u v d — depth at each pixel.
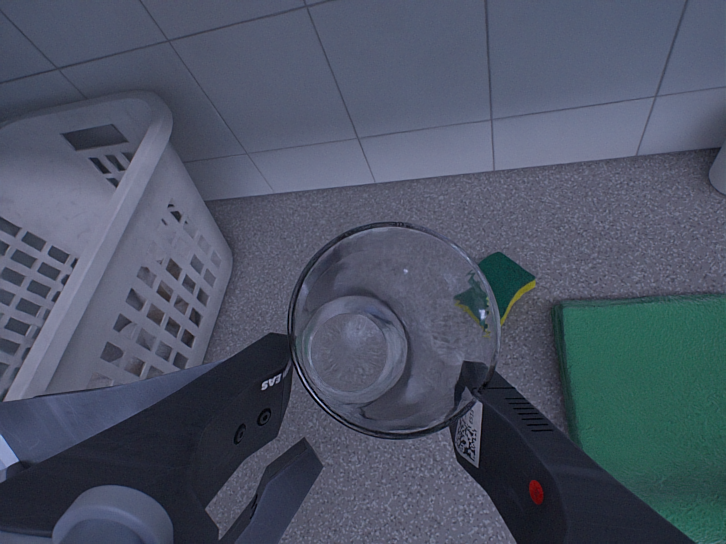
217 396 0.106
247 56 0.560
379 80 0.566
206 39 0.546
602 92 0.540
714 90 0.519
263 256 0.730
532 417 0.118
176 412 0.099
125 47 0.571
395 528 0.469
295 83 0.586
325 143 0.677
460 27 0.492
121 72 0.607
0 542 0.066
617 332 0.448
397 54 0.531
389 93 0.581
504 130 0.610
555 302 0.545
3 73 0.636
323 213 0.740
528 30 0.485
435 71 0.544
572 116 0.576
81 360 0.434
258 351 0.129
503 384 0.133
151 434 0.091
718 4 0.439
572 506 0.090
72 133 0.731
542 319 0.538
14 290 0.672
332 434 0.542
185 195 0.592
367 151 0.680
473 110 0.588
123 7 0.523
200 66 0.582
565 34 0.484
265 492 0.157
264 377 0.117
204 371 0.159
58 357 0.388
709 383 0.418
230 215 0.807
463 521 0.455
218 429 0.102
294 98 0.608
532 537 0.103
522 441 0.109
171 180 0.561
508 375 0.516
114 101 0.582
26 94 0.666
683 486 0.369
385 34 0.511
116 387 0.151
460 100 0.577
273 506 0.157
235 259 0.745
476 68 0.534
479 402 0.123
